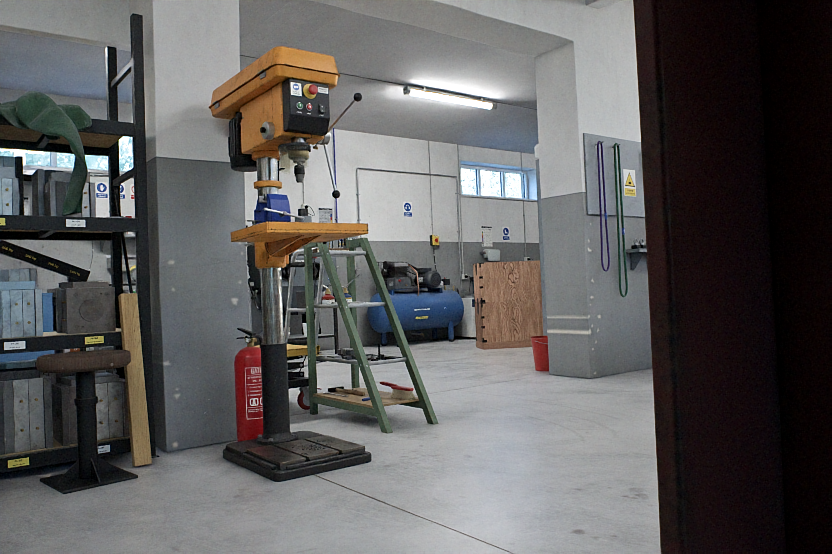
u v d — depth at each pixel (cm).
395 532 196.0
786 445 13.4
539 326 769.9
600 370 499.9
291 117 267.3
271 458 264.1
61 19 336.4
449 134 920.1
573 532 189.9
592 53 511.4
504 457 277.2
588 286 495.9
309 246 393.2
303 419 380.2
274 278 299.4
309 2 484.1
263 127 276.2
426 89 699.8
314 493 237.8
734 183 12.7
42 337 277.9
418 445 305.1
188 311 319.4
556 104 514.2
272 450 277.8
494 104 757.5
